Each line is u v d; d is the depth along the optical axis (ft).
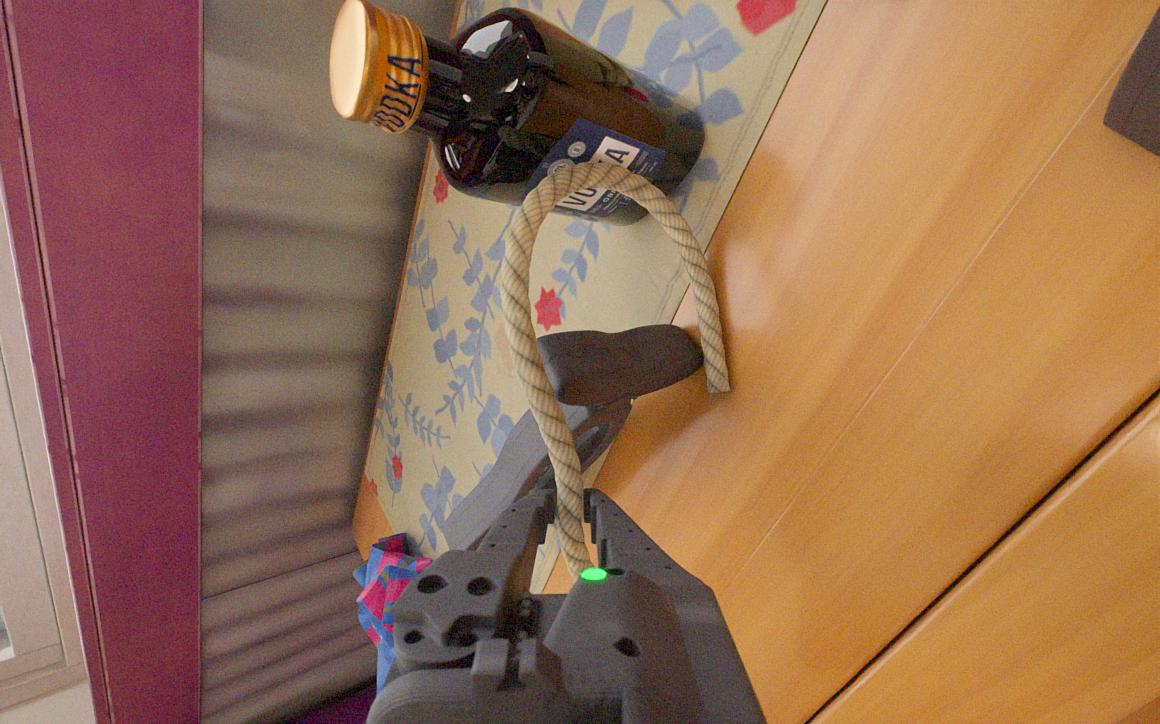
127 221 1.027
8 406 1.318
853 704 0.590
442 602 0.296
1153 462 0.406
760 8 0.622
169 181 1.033
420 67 0.443
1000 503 0.479
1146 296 0.404
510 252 0.503
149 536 1.456
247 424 1.516
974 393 0.489
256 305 1.336
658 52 0.740
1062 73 0.432
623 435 0.841
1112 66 0.410
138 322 1.139
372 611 1.214
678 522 0.766
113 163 0.966
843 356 0.576
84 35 0.854
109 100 0.915
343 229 1.343
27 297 1.000
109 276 1.060
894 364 0.539
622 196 0.684
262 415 1.507
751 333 0.659
